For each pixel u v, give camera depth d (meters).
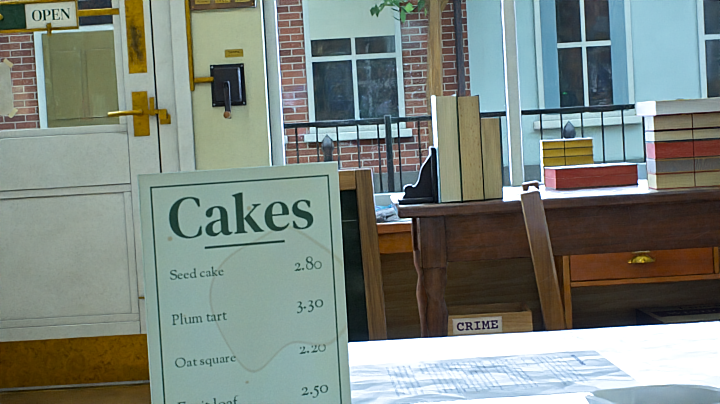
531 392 1.214
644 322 5.295
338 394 0.764
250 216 0.745
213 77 5.561
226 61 5.602
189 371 0.736
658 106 3.395
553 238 3.431
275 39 5.709
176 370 0.734
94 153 5.622
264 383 0.750
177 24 5.578
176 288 0.733
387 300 5.640
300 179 0.754
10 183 5.626
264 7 5.703
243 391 0.746
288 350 0.754
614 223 3.430
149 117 5.616
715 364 1.298
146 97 5.608
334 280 0.762
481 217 3.427
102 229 5.650
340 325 0.763
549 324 2.511
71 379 5.663
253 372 0.748
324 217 0.759
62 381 5.663
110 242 5.653
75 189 5.635
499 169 3.443
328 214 0.759
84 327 5.655
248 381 0.747
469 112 3.410
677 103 3.396
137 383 5.670
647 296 5.645
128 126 5.617
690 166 3.472
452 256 3.431
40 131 5.629
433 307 3.420
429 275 3.413
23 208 5.644
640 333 1.504
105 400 5.362
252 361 0.747
